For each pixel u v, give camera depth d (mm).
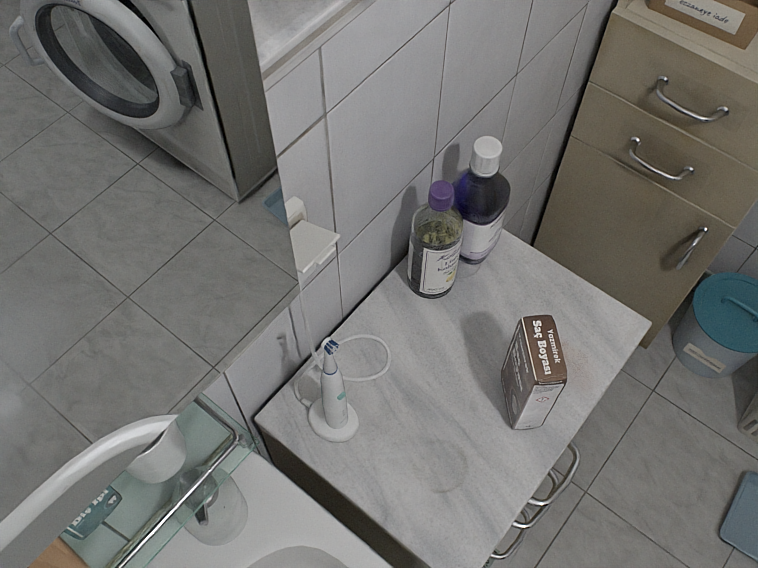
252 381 931
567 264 1803
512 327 1042
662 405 1872
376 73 741
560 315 1052
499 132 1168
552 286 1076
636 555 1691
